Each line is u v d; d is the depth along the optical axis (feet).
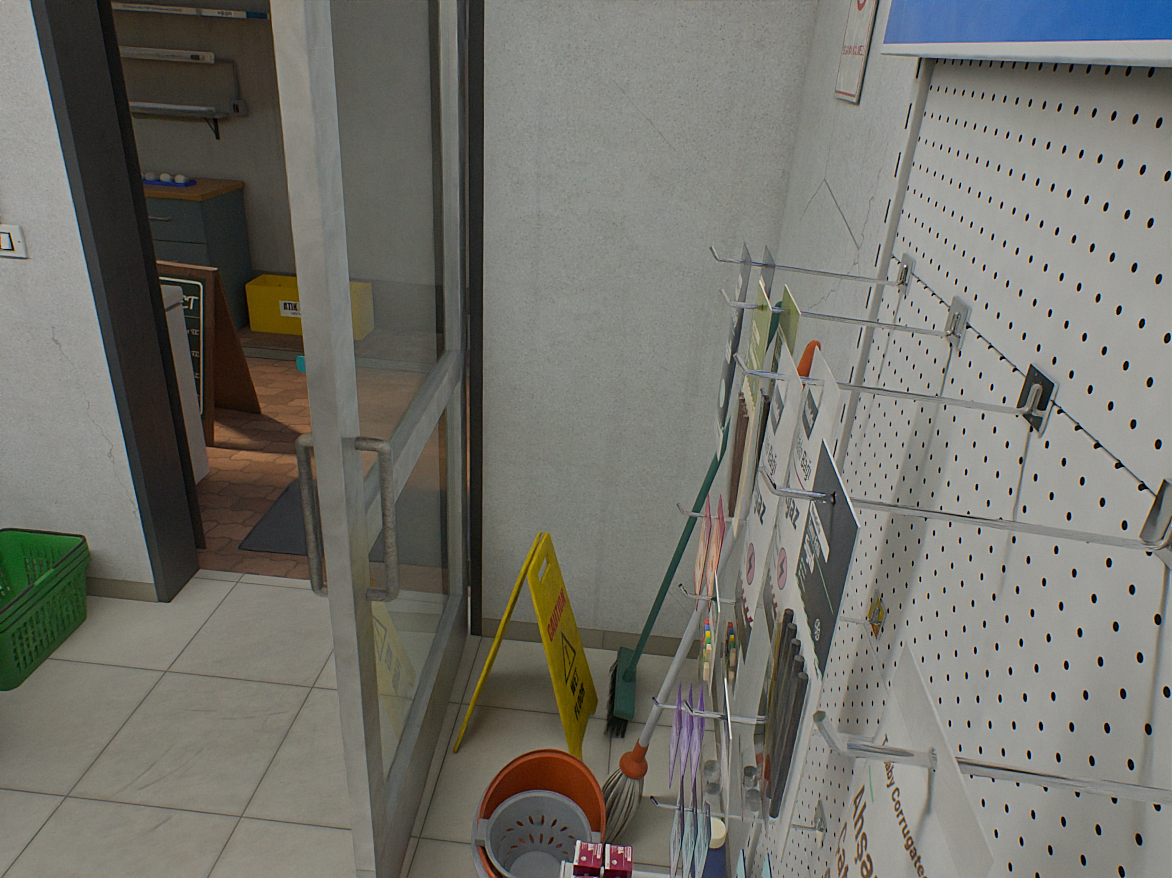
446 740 7.396
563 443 7.603
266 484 11.263
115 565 8.687
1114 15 1.339
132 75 15.596
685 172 6.457
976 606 2.015
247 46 15.199
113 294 7.437
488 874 5.459
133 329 7.779
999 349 2.020
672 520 7.871
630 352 7.155
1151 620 1.357
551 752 6.289
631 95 6.243
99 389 7.761
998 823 1.806
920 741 0.884
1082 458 1.607
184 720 7.413
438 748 7.308
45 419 7.958
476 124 6.429
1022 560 1.807
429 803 6.782
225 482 11.242
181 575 9.047
